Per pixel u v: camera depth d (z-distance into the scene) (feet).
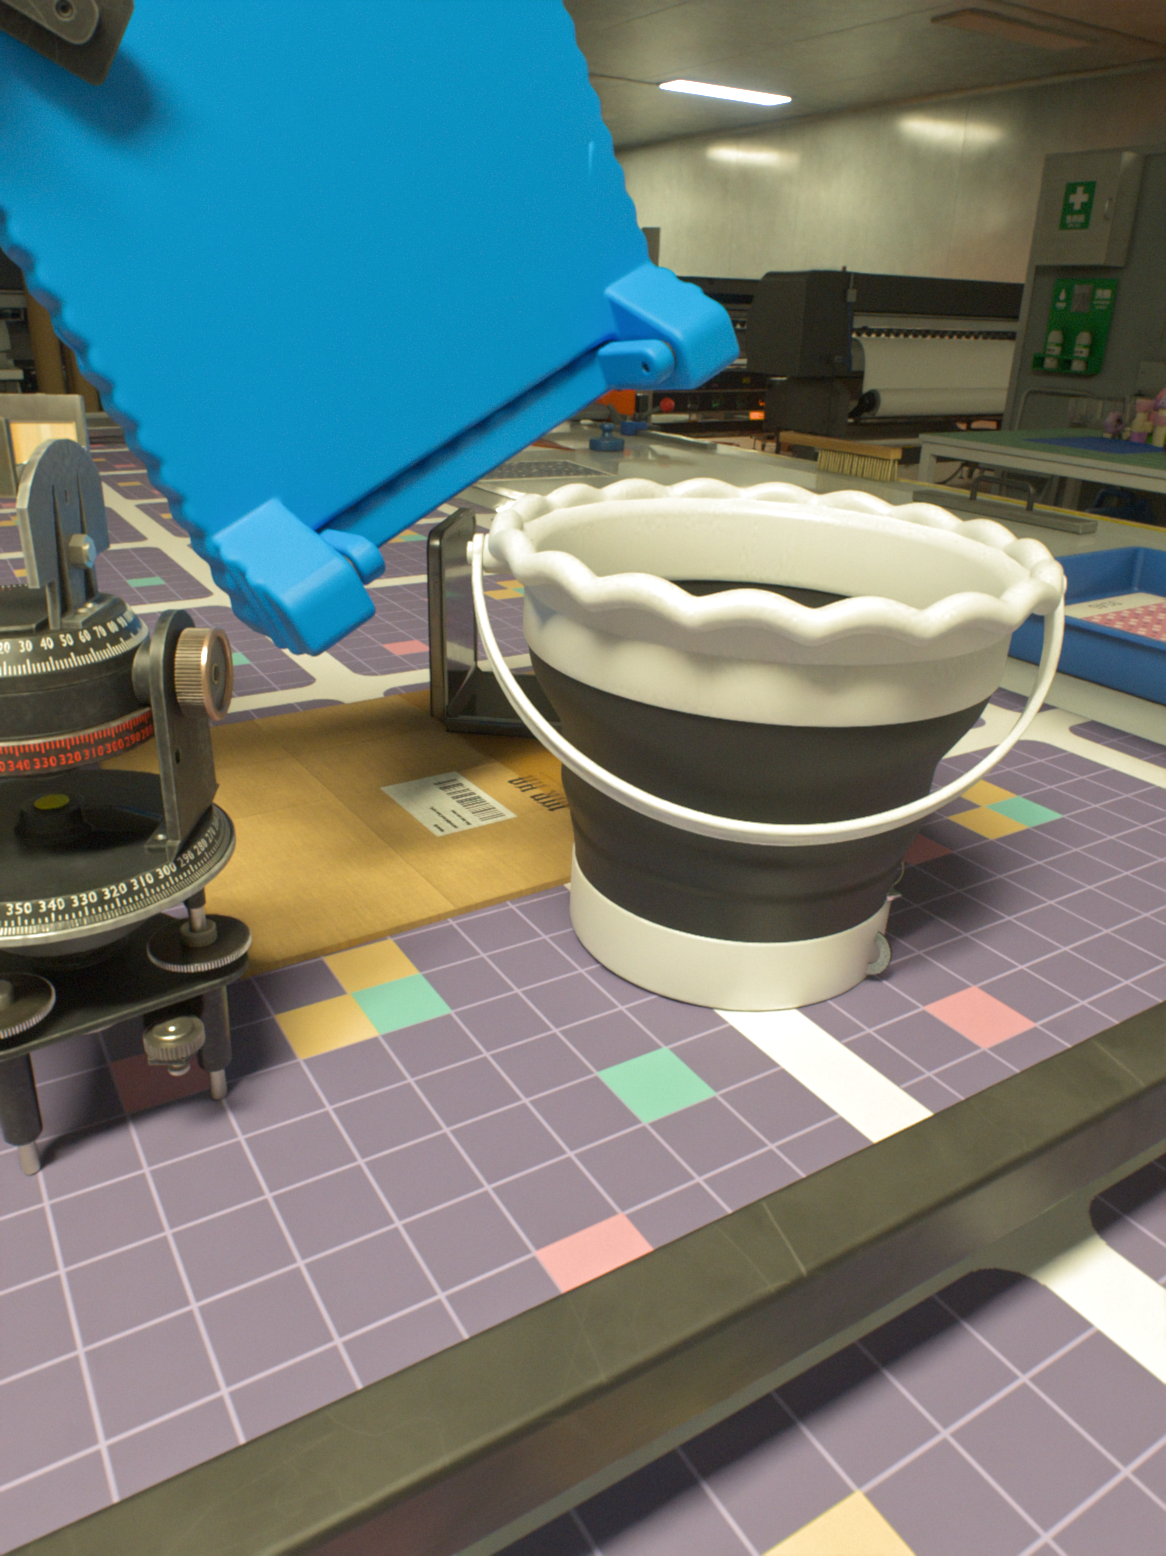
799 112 32.773
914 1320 1.054
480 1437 0.642
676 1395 0.722
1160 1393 0.985
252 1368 0.987
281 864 1.844
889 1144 0.881
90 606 1.092
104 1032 1.433
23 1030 1.119
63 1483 0.882
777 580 1.814
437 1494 0.626
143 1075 1.357
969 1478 0.908
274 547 1.448
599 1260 1.113
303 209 1.419
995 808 2.165
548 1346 0.700
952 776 2.310
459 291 1.578
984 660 1.313
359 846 1.913
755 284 28.507
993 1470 0.915
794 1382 0.990
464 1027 1.467
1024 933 1.728
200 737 1.198
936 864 1.938
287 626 1.439
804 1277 0.760
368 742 2.360
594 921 1.591
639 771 1.390
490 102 1.533
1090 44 22.977
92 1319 1.029
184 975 1.219
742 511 1.781
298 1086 1.347
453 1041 1.439
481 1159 1.241
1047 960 1.657
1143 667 2.785
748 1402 0.970
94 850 1.155
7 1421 0.930
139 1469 0.896
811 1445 0.934
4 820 1.214
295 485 1.507
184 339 1.374
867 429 25.591
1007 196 28.148
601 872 1.546
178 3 1.273
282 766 2.227
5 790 1.287
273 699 2.635
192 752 1.171
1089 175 16.060
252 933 1.642
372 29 1.412
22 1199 1.163
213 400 1.414
